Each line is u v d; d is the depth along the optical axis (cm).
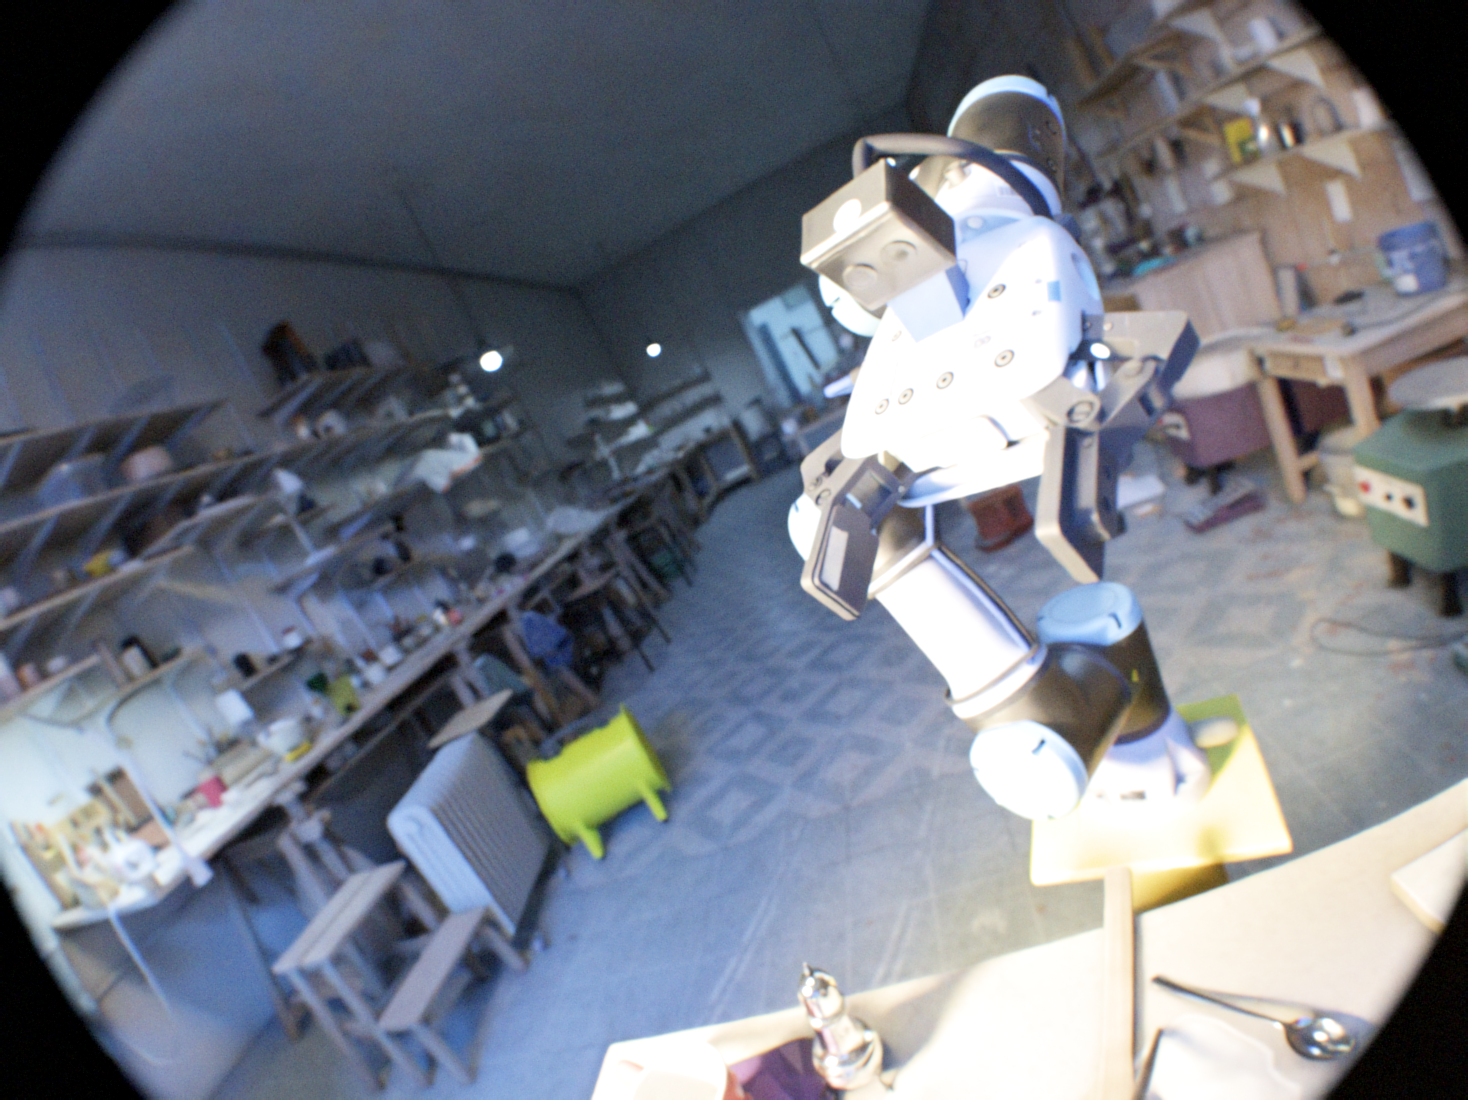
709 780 262.1
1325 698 151.1
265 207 364.1
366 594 383.7
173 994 209.9
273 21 234.7
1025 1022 44.0
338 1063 197.3
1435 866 35.2
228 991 229.2
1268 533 227.3
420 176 430.9
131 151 252.4
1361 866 40.4
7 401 227.4
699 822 238.6
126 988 195.1
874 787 210.5
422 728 382.3
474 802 223.1
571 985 189.3
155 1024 198.0
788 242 882.3
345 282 473.2
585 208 653.8
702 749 288.5
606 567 529.4
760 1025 54.3
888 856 180.3
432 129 383.8
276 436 364.4
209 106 259.8
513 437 561.6
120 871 173.4
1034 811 53.0
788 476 855.9
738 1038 54.1
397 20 277.6
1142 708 58.6
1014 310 24.4
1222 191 296.0
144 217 303.4
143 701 246.8
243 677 280.5
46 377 248.5
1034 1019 43.9
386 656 324.2
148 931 212.6
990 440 26.2
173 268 332.8
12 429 227.9
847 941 160.1
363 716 248.6
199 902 235.0
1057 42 376.2
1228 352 251.5
